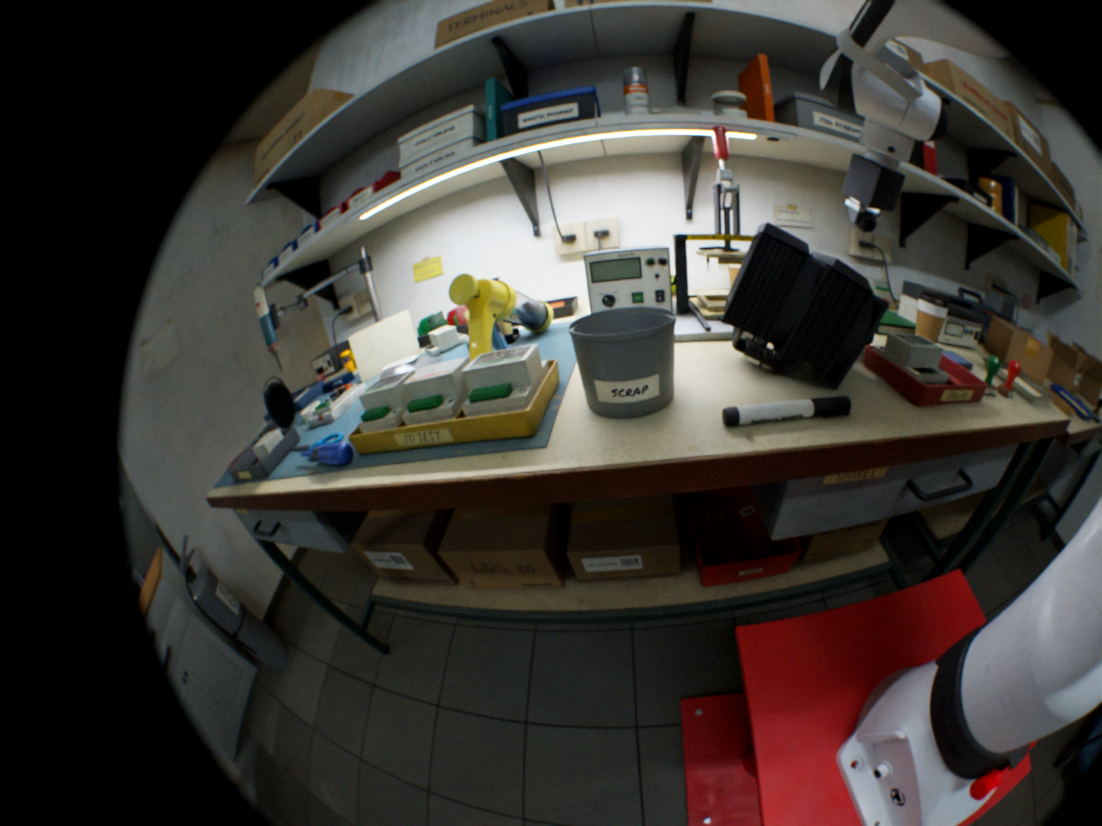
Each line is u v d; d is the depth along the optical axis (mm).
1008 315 669
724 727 706
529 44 267
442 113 421
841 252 779
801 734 210
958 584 292
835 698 232
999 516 560
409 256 683
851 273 256
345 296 695
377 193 368
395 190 380
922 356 313
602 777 603
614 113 525
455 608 848
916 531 949
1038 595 81
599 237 654
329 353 673
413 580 896
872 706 203
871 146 273
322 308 689
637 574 917
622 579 930
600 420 315
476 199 628
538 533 844
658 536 869
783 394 337
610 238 729
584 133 393
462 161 385
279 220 649
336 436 348
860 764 164
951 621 257
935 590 297
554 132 383
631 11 201
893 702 178
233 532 627
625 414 310
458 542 818
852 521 378
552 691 822
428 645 903
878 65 107
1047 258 419
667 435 288
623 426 304
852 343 302
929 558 1047
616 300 557
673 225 741
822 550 902
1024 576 802
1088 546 60
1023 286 731
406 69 175
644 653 930
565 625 1015
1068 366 424
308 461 303
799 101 355
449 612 840
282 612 820
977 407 307
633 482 269
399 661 825
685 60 362
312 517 318
